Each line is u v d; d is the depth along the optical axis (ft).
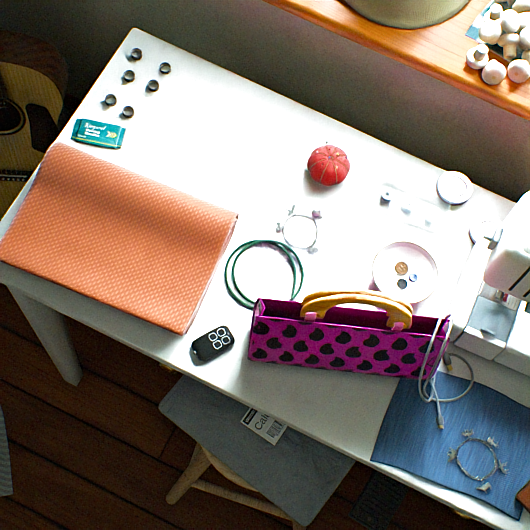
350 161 4.909
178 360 4.395
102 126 4.841
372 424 4.357
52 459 6.567
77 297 4.473
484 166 5.486
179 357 4.401
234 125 4.932
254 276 4.600
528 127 4.983
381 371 4.317
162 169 4.789
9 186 6.467
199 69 5.052
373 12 4.758
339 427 4.337
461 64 4.720
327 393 4.397
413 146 5.646
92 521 6.426
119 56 5.038
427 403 4.418
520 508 4.253
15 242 4.410
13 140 6.070
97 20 6.062
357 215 4.786
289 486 5.084
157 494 6.536
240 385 4.374
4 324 6.925
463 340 4.431
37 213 4.490
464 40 4.781
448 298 4.647
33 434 6.623
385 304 3.747
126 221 4.491
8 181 6.421
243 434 5.157
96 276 4.386
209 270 4.438
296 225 4.732
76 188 4.508
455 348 4.545
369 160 4.922
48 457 6.570
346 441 4.314
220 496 6.569
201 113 4.943
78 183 4.507
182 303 4.370
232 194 4.769
